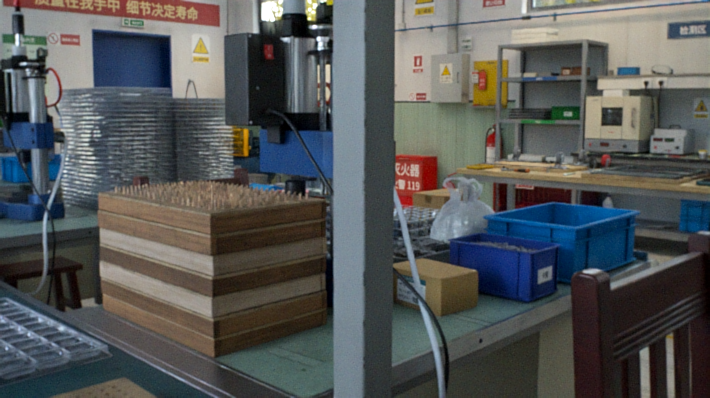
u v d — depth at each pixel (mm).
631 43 5871
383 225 704
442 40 7259
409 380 1043
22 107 2322
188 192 1201
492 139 6746
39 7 7734
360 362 704
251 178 8378
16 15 2306
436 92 7209
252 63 1252
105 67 8584
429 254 1511
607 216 1701
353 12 668
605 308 782
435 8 7282
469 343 1117
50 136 2257
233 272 1023
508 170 4056
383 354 723
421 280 1246
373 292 702
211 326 1003
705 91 5485
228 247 1009
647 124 5504
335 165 705
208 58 9430
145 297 1135
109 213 1199
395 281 1300
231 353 1032
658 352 918
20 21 2314
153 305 1118
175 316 1072
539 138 6569
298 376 944
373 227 693
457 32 7101
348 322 712
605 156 4109
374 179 688
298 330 1129
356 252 694
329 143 1264
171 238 1059
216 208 1014
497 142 6385
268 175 8903
